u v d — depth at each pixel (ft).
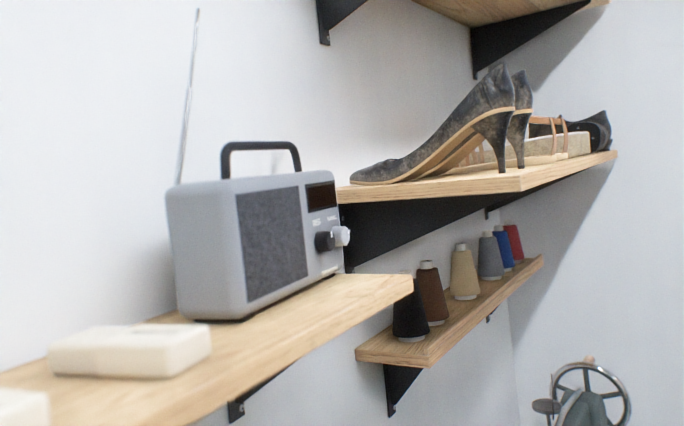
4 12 1.582
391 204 2.789
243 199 1.667
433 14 4.180
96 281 1.749
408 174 2.538
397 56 3.628
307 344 1.530
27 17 1.630
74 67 1.731
